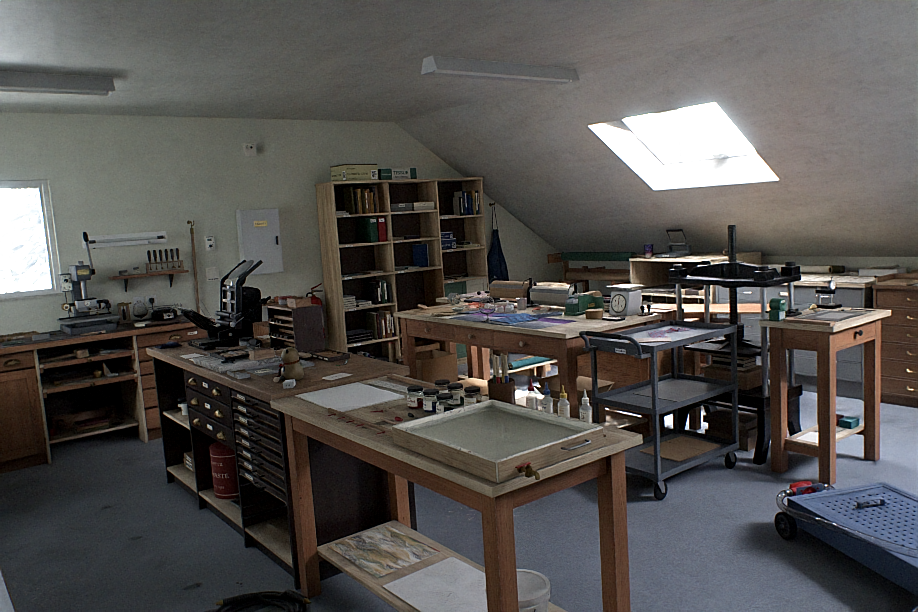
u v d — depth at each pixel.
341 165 6.995
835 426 4.029
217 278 6.602
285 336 4.050
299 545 3.179
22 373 5.193
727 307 5.821
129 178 6.121
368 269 7.520
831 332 3.943
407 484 3.593
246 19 3.503
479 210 7.982
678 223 7.164
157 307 6.313
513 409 2.562
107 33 3.589
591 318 4.655
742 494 3.997
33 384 5.238
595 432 2.229
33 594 3.387
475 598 2.699
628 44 4.609
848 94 4.629
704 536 3.531
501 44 4.379
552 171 7.215
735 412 4.315
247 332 4.610
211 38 3.810
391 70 4.939
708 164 6.413
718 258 6.563
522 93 6.130
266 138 6.808
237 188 6.671
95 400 6.052
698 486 4.147
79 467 5.219
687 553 3.372
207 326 4.489
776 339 4.174
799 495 3.475
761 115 5.157
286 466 3.205
